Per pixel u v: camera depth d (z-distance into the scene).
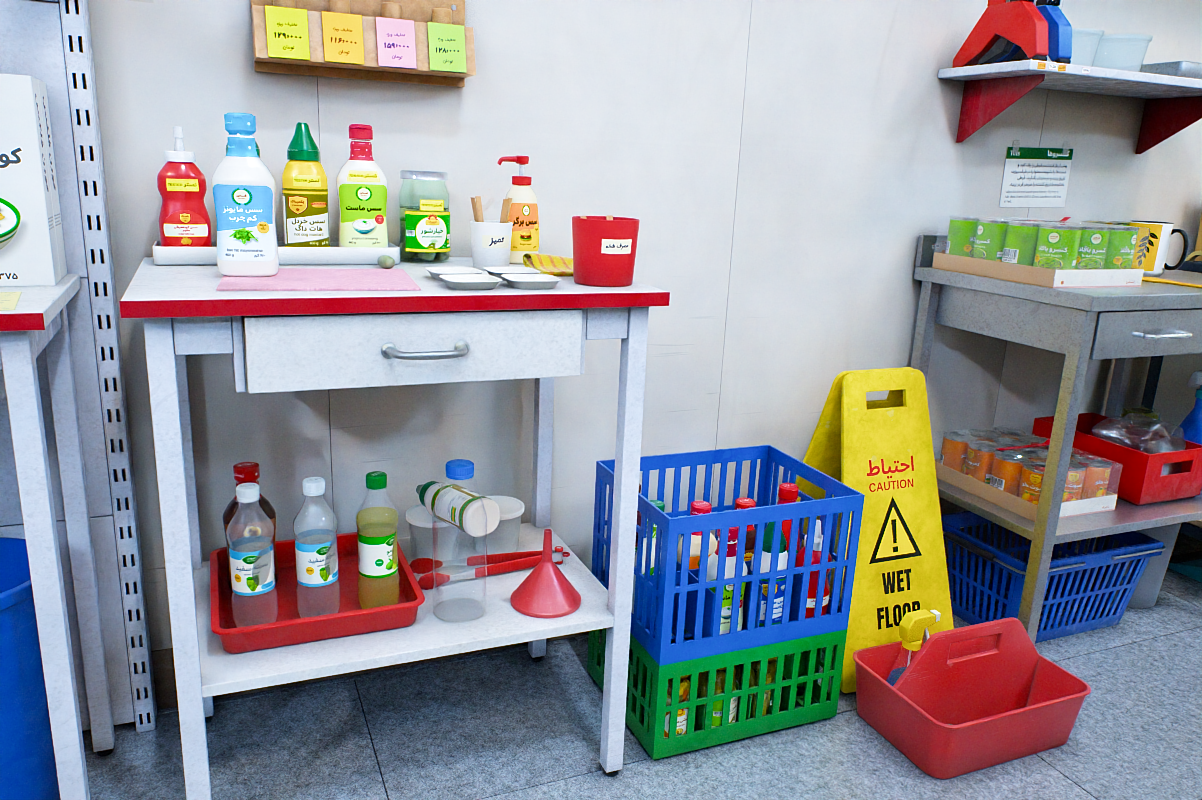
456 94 1.554
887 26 1.853
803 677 1.628
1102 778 1.555
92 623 1.435
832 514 1.554
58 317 1.290
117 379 1.407
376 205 1.435
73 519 1.385
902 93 1.909
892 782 1.521
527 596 1.422
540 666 1.825
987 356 2.203
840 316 1.997
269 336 1.095
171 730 1.574
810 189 1.882
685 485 1.952
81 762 1.202
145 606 1.548
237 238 1.195
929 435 1.856
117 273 1.422
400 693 1.712
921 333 2.040
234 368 1.109
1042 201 2.140
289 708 1.651
